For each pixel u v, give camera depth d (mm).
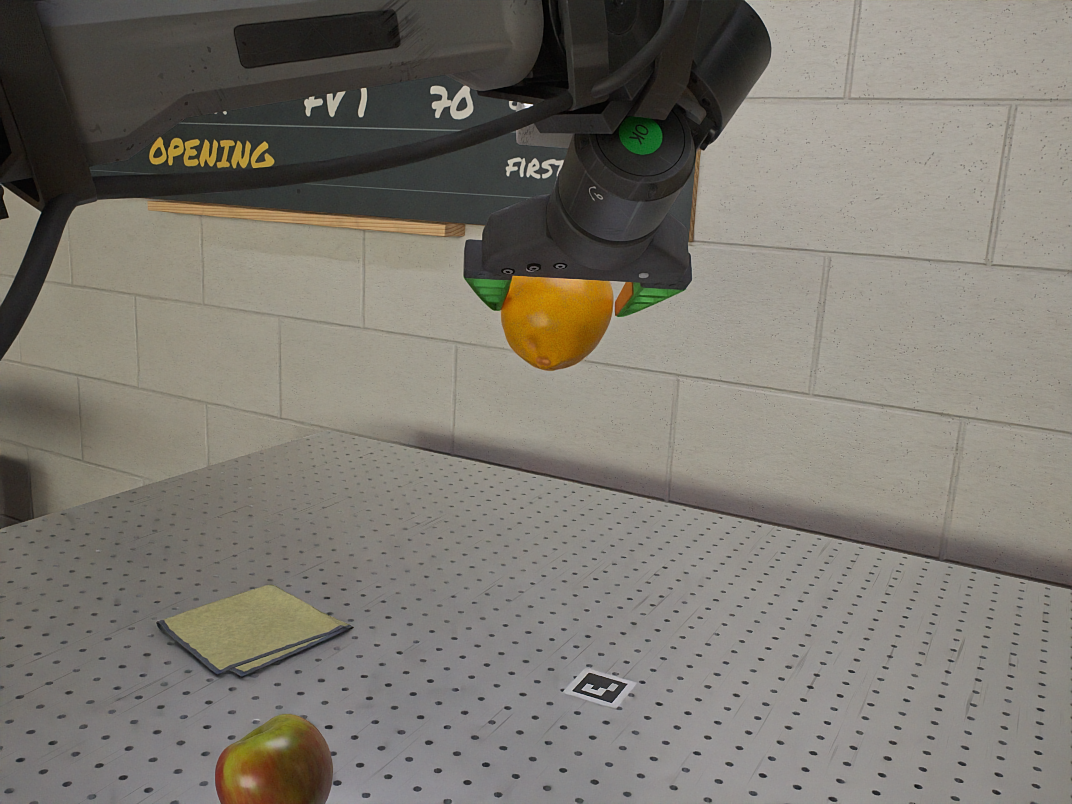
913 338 1288
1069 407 1213
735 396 1423
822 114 1293
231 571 1005
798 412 1382
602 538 1152
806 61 1291
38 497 2315
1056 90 1159
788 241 1345
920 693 830
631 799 667
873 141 1269
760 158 1344
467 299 1621
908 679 853
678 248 548
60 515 1136
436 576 1019
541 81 422
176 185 287
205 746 702
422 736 729
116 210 2001
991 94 1193
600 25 378
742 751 731
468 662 843
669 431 1485
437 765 694
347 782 670
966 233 1234
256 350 1879
